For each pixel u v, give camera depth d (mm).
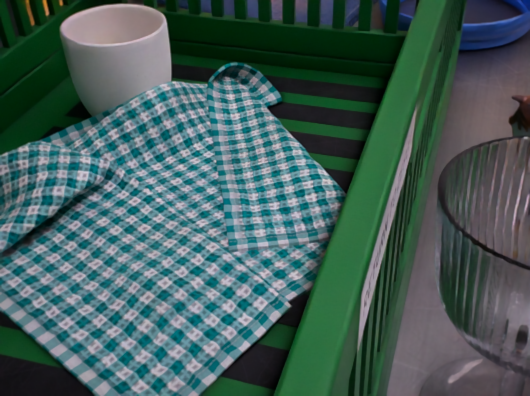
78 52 583
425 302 479
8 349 444
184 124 609
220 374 417
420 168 464
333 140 624
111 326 450
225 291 460
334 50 713
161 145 602
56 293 477
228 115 645
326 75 725
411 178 377
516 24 766
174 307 450
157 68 605
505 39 780
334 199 535
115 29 655
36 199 517
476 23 825
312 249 503
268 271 486
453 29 563
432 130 514
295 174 563
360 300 195
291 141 602
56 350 437
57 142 622
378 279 287
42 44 688
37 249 514
